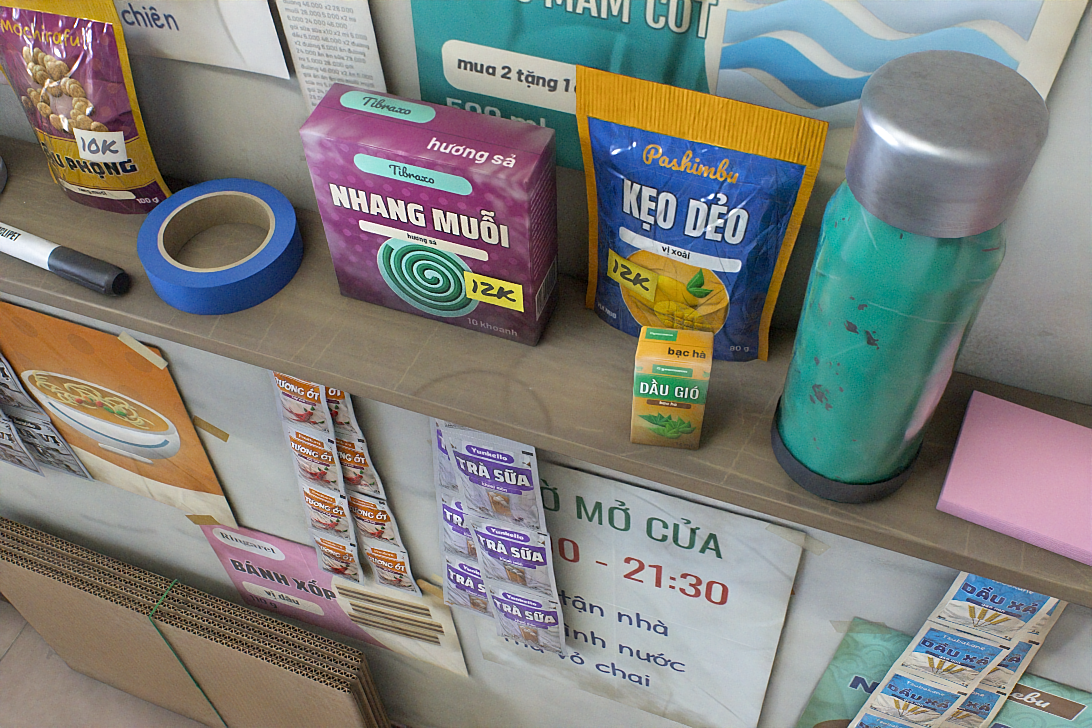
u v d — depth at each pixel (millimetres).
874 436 493
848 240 425
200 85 640
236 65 610
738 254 538
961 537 529
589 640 1032
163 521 1206
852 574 790
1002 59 448
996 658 780
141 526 1243
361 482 940
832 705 956
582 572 930
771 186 507
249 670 1273
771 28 476
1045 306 541
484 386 596
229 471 1041
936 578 756
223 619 1253
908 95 390
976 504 529
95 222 688
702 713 1067
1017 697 836
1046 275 527
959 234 397
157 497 1148
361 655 1234
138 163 660
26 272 661
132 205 685
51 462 1166
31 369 1017
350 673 1213
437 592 1069
